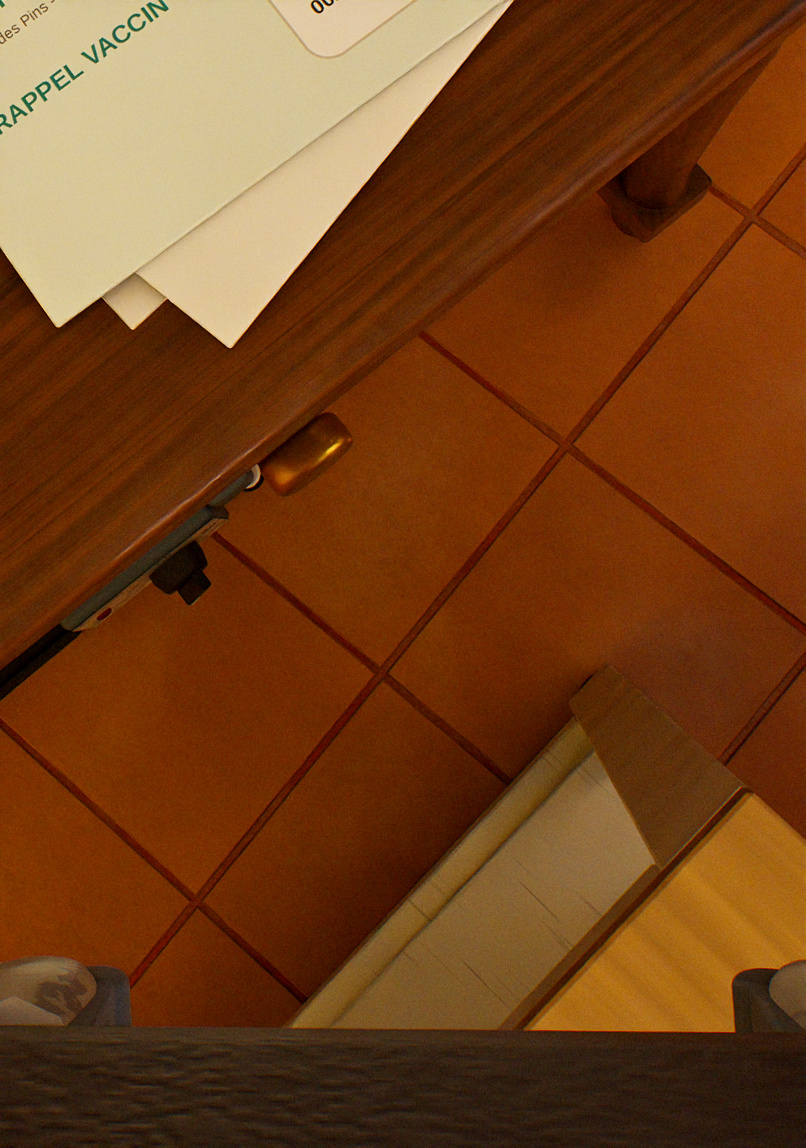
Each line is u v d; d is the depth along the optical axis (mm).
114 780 1392
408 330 596
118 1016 126
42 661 1402
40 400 614
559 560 1349
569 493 1356
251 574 1395
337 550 1384
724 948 589
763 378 1339
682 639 1323
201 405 602
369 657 1367
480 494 1369
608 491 1350
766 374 1339
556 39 596
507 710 1340
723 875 592
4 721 1419
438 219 595
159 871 1376
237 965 1352
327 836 1353
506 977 1170
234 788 1373
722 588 1323
